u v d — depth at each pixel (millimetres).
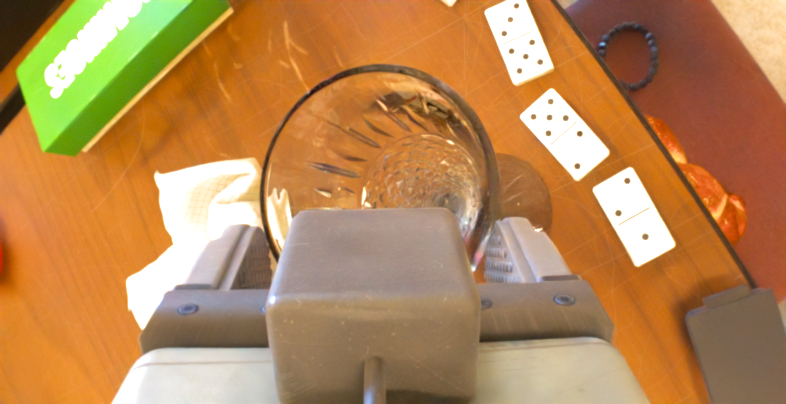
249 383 100
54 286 463
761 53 947
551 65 328
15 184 487
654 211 306
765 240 538
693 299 304
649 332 311
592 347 108
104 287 443
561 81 333
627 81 590
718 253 301
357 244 101
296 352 87
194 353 107
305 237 104
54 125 413
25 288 477
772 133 540
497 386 99
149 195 430
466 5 354
